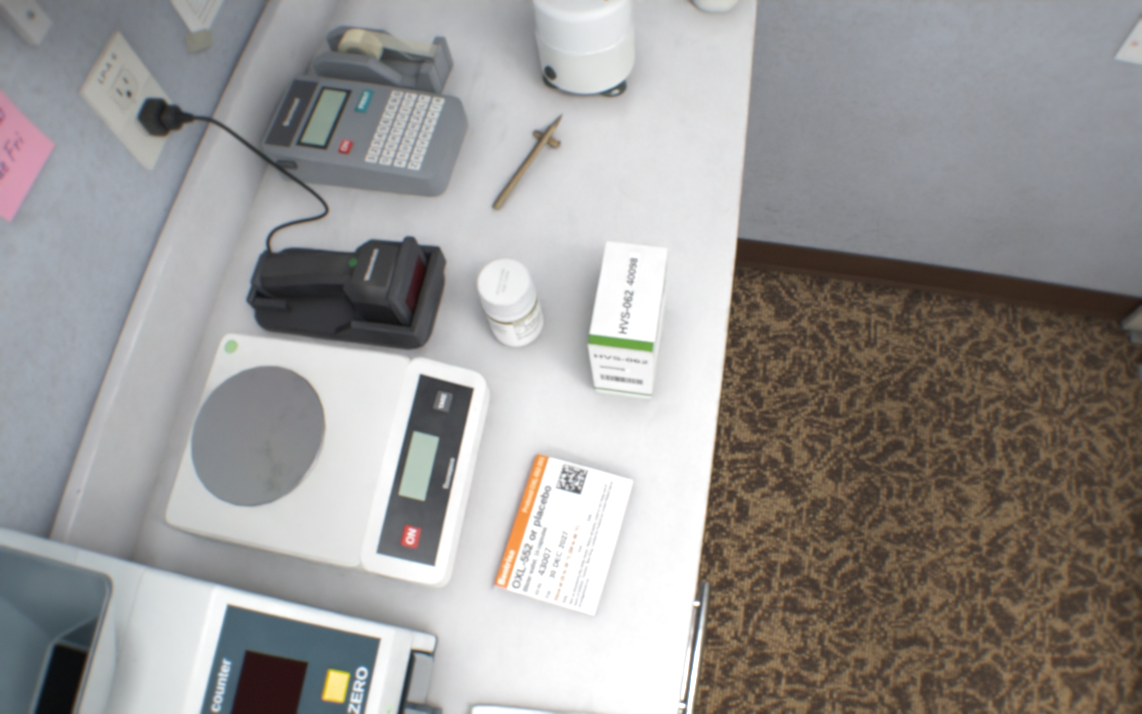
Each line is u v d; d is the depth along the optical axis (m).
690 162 0.817
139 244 0.699
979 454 1.576
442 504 0.666
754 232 1.661
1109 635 1.414
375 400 0.685
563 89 0.842
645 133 0.835
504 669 0.645
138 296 0.692
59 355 0.614
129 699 0.429
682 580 0.662
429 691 0.642
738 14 0.893
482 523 0.693
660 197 0.804
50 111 0.562
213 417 0.682
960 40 1.066
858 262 1.683
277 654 0.473
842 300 1.728
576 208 0.806
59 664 0.450
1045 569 1.476
